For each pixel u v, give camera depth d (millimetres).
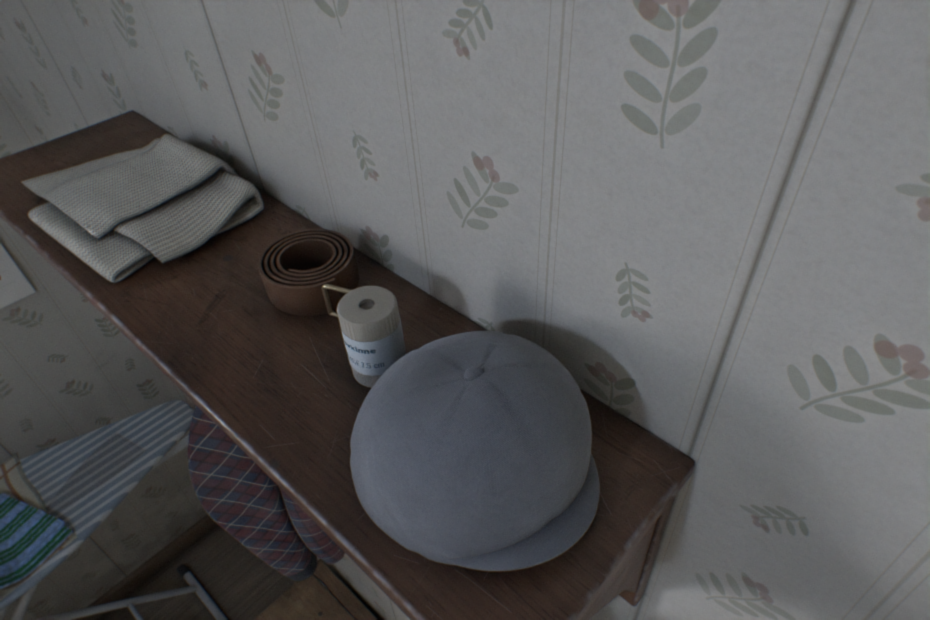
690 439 462
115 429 1663
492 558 404
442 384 410
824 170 296
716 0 288
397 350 507
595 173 387
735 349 388
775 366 375
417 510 395
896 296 305
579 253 434
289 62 556
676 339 416
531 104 393
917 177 273
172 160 728
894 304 308
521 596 404
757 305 360
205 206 681
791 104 290
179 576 2271
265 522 1273
